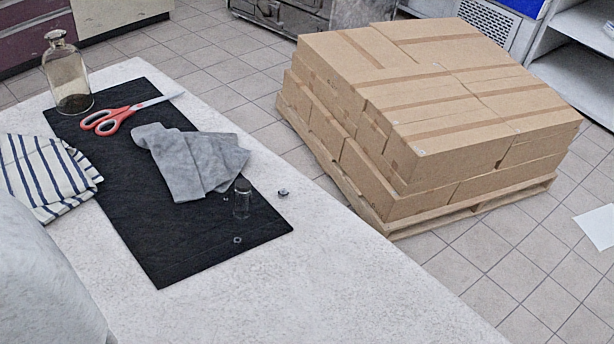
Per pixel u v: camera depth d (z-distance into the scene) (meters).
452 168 1.567
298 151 2.131
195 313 0.707
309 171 2.057
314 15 2.423
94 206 0.832
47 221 0.797
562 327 1.568
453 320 0.690
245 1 2.715
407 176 1.539
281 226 0.798
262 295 0.725
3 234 0.296
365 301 0.716
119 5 2.529
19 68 2.532
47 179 0.864
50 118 0.974
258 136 2.190
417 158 1.452
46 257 0.311
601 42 2.032
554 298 1.648
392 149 1.568
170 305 0.716
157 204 0.828
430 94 1.636
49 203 0.829
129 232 0.793
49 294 0.320
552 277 1.708
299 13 2.483
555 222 1.878
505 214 1.909
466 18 2.538
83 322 0.376
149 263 0.756
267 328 0.692
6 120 0.982
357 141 1.772
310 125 2.038
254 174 0.874
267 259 0.764
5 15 2.157
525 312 1.619
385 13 2.604
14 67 2.505
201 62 2.561
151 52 2.637
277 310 0.709
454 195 1.736
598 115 2.246
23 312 0.316
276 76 2.475
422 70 1.727
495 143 1.522
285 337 0.682
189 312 0.708
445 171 1.569
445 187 1.659
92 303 0.384
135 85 1.035
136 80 1.047
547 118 1.578
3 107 2.370
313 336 0.682
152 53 2.630
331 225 0.804
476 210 1.870
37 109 1.001
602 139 2.230
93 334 0.402
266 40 2.704
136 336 0.684
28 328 0.334
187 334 0.686
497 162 1.674
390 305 0.710
